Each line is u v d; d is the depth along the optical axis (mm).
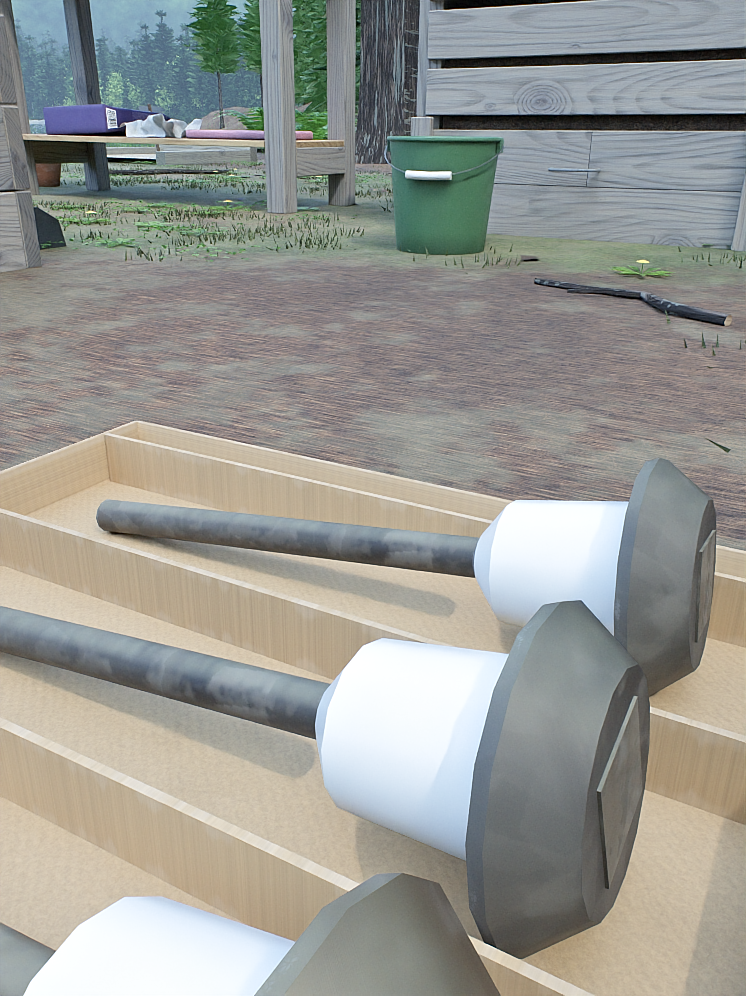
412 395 912
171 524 534
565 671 251
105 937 196
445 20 2195
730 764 332
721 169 2005
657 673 375
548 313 1327
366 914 168
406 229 1943
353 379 968
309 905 273
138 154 6972
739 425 828
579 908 246
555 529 401
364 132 6715
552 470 715
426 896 188
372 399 897
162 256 1714
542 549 399
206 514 525
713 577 426
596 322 1267
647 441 784
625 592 356
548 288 1535
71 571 498
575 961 283
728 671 434
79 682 420
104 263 1755
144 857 311
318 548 483
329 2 2876
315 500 564
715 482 693
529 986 236
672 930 294
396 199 1947
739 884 312
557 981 234
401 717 278
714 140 1992
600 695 251
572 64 2106
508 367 1024
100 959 191
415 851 324
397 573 525
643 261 1672
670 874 316
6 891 306
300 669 431
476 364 1035
